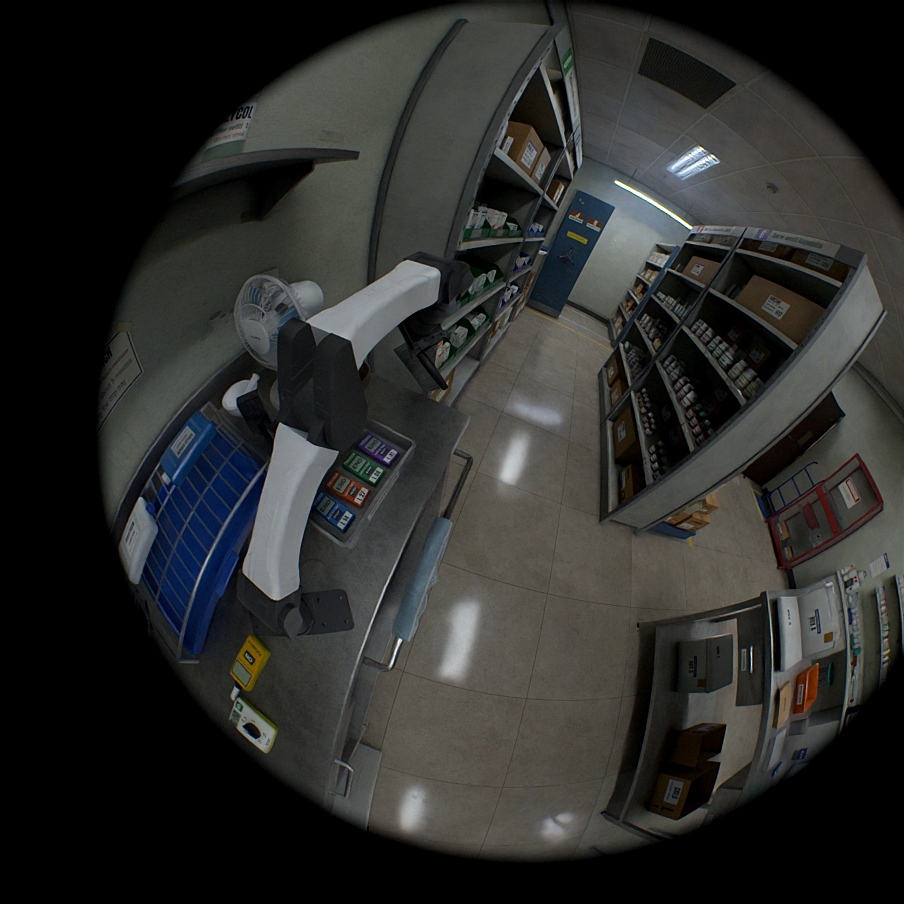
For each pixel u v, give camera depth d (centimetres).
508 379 226.4
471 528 128.3
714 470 108.3
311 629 20.5
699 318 141.7
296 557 18.7
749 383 86.9
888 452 94.4
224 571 15.5
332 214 39.8
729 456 99.9
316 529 31.6
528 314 351.1
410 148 39.3
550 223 192.4
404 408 56.1
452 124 34.2
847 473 157.5
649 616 124.5
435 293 30.0
